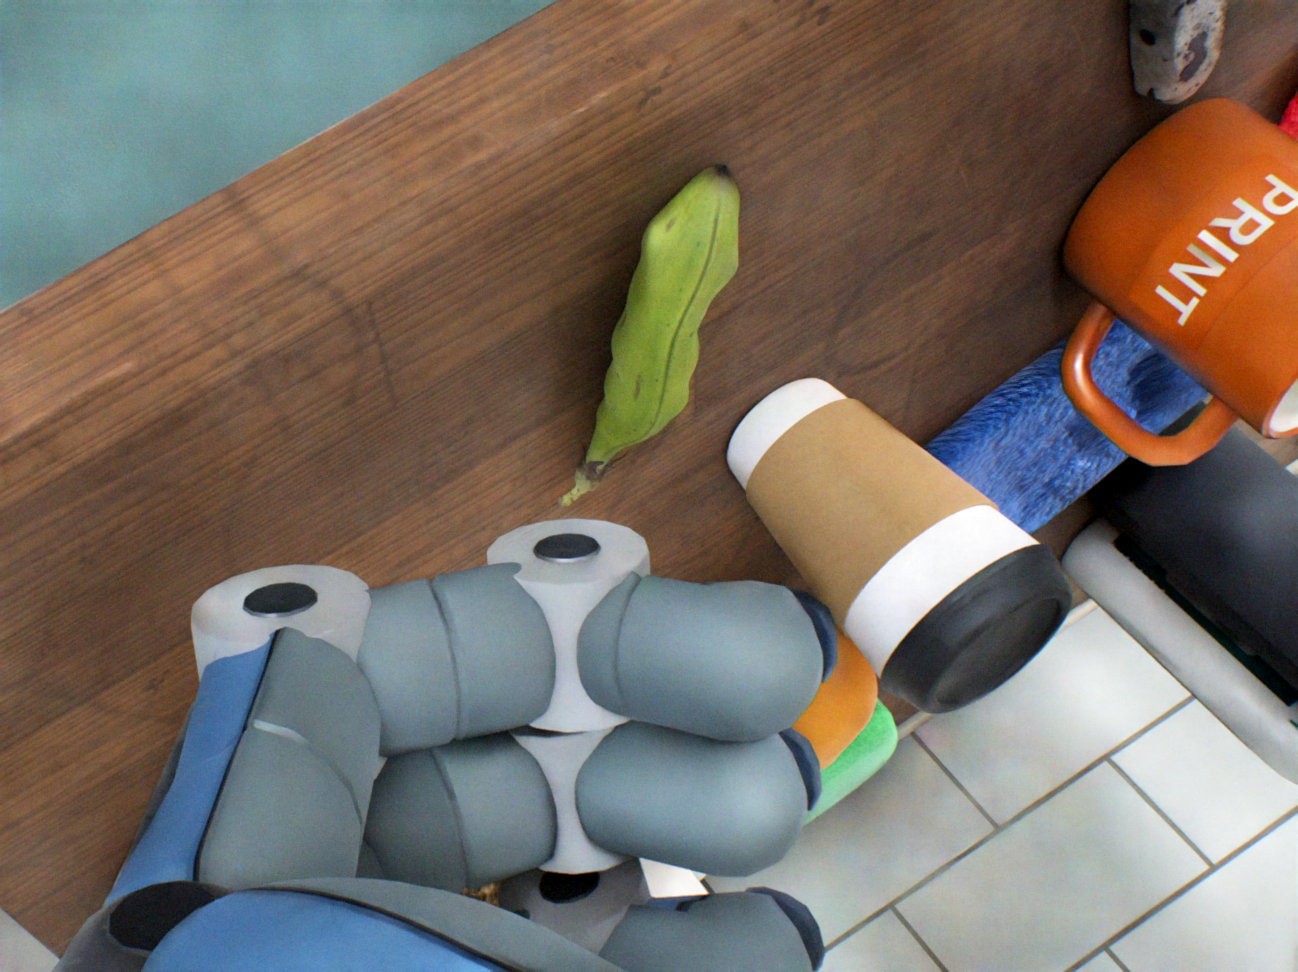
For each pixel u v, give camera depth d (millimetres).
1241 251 502
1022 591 460
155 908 158
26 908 509
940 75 444
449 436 443
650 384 435
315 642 212
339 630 215
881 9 407
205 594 230
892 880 854
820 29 400
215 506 409
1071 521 795
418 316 397
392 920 139
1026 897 836
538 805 241
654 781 234
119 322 363
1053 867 842
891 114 445
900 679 479
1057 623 488
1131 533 755
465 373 425
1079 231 544
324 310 376
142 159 420
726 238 401
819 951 244
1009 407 613
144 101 432
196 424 381
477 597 224
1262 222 500
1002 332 589
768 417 519
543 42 388
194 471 394
